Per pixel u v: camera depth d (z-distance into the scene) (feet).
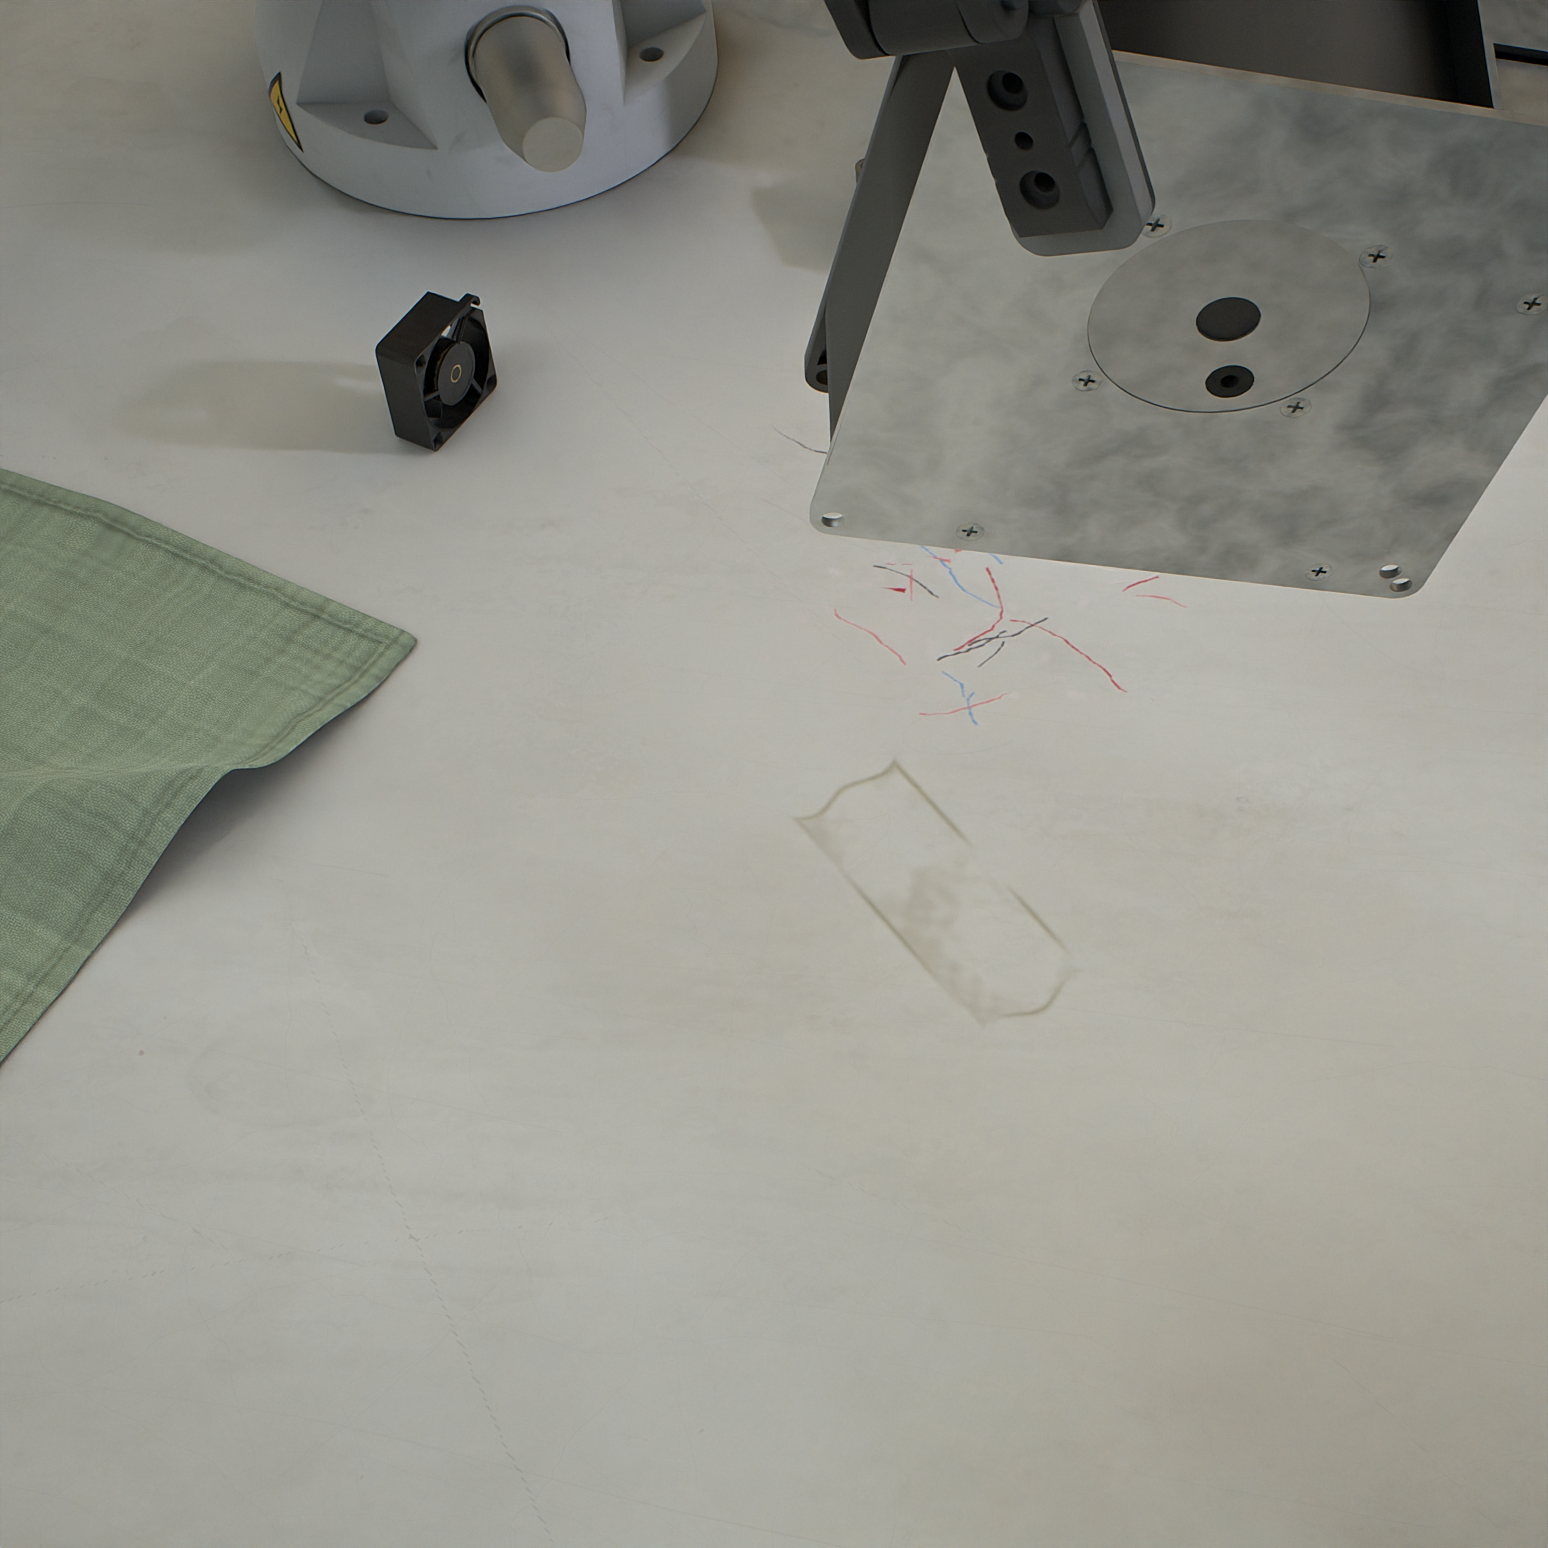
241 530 2.553
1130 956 2.258
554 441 2.603
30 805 2.310
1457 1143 2.150
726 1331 2.083
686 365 2.652
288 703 2.419
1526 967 2.238
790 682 2.431
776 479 2.566
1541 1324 2.062
